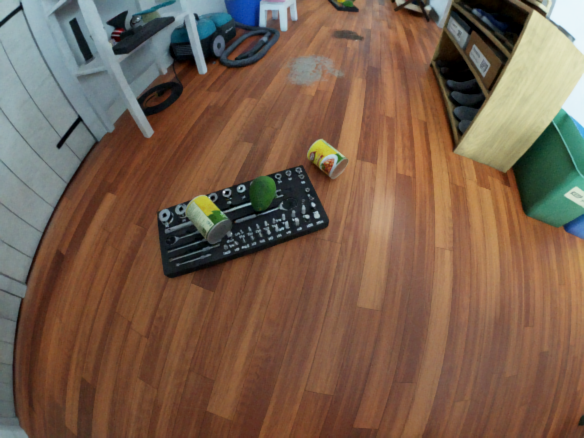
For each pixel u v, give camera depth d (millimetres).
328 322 521
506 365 410
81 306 486
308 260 597
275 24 1385
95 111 724
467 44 706
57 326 433
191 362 458
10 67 245
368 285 565
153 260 582
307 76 1002
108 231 617
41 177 545
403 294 551
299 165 700
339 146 786
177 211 598
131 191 692
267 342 495
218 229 547
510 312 494
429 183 721
